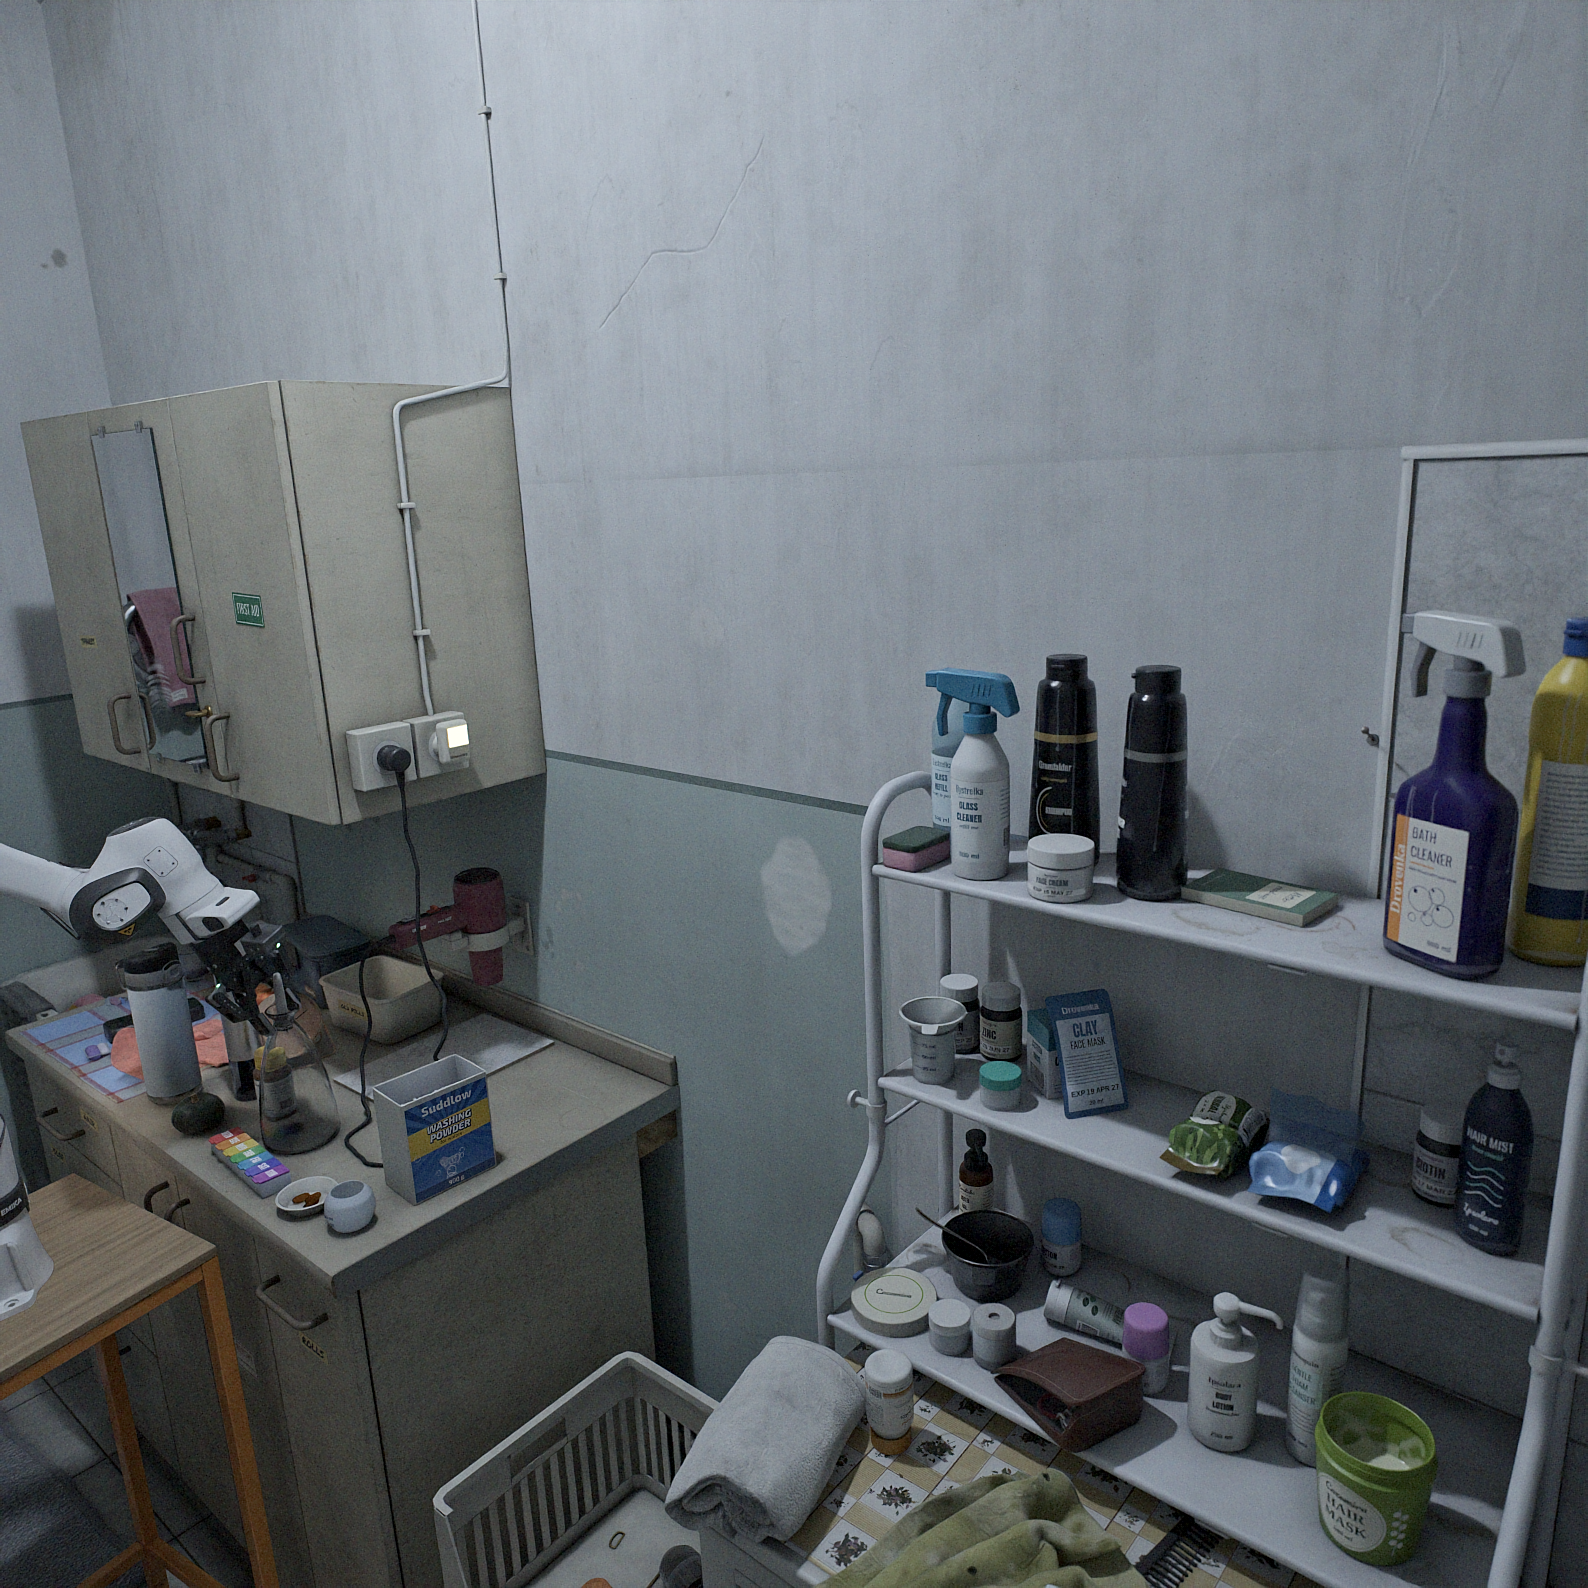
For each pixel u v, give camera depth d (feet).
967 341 4.316
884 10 4.243
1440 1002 3.729
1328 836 3.872
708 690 5.554
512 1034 6.931
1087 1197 4.796
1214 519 3.887
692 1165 6.412
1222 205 3.664
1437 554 3.466
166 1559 6.509
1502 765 3.475
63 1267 5.382
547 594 6.156
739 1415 3.863
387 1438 5.262
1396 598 3.553
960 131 4.159
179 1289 5.369
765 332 4.891
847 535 4.848
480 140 5.738
